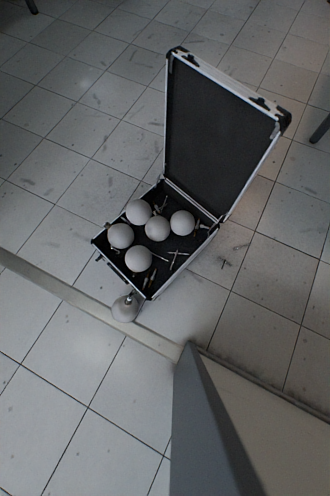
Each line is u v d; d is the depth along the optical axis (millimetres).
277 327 734
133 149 981
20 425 636
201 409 269
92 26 1285
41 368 686
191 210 796
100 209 877
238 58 1200
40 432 631
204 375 368
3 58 1180
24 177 925
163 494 588
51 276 782
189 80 463
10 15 1313
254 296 767
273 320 741
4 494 585
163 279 731
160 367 690
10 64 1164
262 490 145
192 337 721
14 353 699
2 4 1351
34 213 868
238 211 880
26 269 788
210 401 260
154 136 1008
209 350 708
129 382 675
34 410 648
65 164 949
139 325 729
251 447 223
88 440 626
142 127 1025
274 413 405
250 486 142
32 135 1002
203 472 188
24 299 756
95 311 741
